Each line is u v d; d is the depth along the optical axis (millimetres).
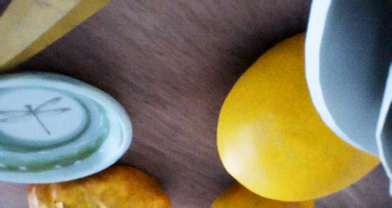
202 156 335
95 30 222
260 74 217
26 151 283
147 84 260
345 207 449
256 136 216
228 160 239
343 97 107
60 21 182
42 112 256
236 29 232
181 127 300
